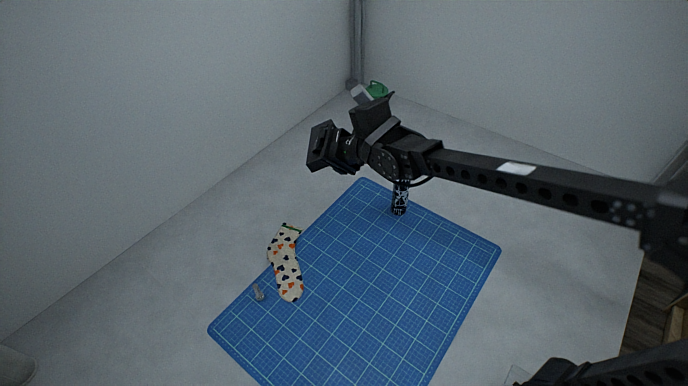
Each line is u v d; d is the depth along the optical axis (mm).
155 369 733
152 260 910
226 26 877
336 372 717
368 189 1050
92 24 656
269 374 718
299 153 1170
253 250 922
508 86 1086
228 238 949
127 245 930
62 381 723
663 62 825
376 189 1049
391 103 1346
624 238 914
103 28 672
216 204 1031
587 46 897
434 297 818
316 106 1321
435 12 1085
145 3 710
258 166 1134
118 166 816
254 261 899
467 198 1019
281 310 808
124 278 878
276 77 1090
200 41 840
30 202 704
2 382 683
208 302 829
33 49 605
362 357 735
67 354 759
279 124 1199
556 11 892
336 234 945
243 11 896
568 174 372
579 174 366
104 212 838
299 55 1128
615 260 872
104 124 750
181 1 764
